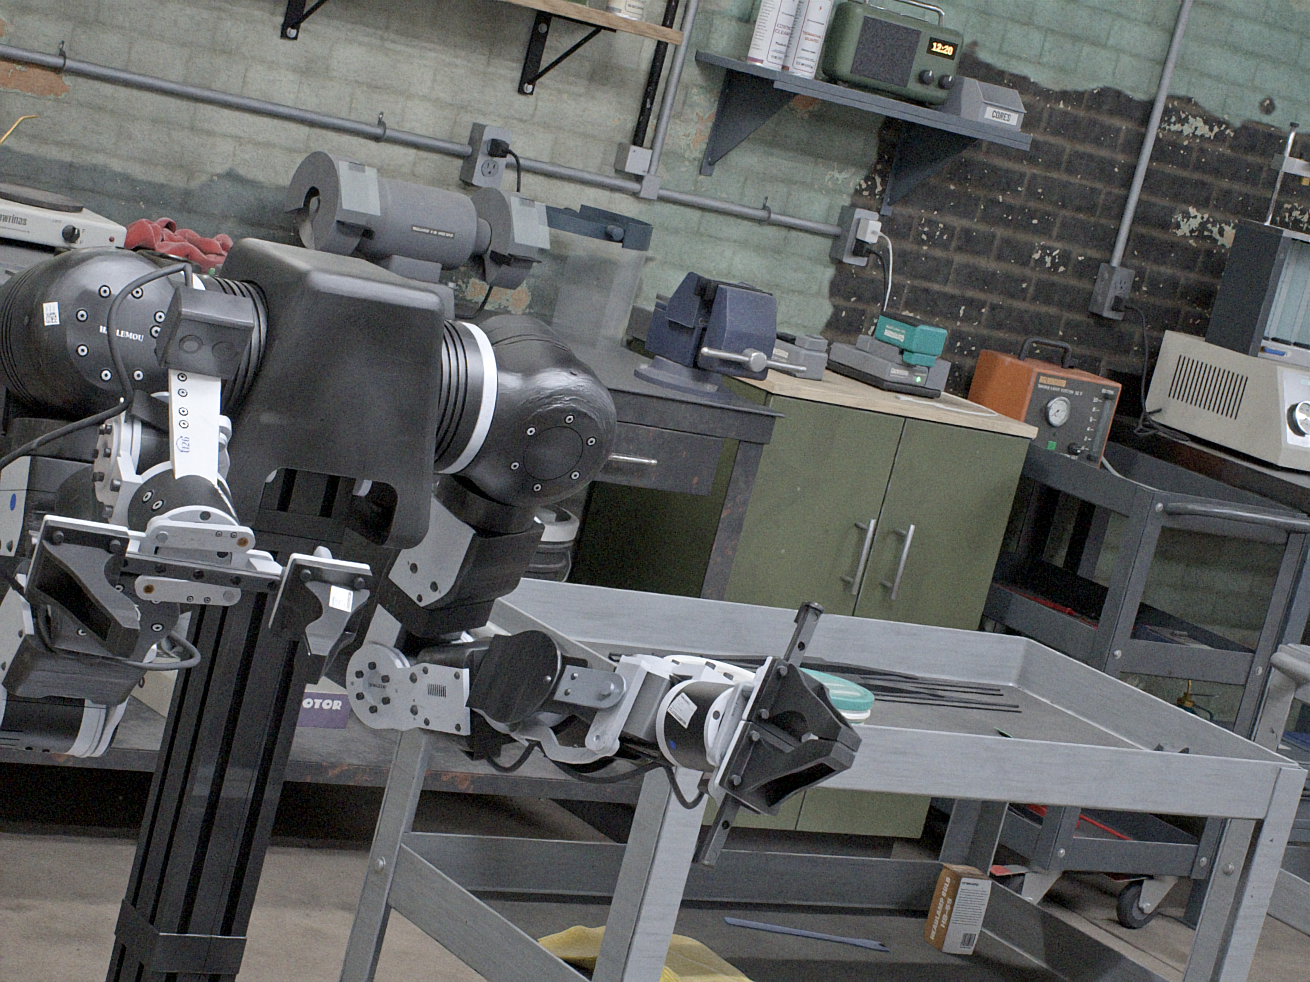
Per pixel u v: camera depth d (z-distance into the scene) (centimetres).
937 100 566.8
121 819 486.1
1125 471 607.8
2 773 494.5
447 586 198.7
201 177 505.7
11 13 479.5
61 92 487.5
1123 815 597.6
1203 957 402.4
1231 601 672.8
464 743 198.4
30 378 174.8
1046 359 622.5
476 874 314.8
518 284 509.5
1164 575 658.8
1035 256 613.3
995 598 573.2
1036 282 615.2
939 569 556.6
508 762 494.9
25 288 175.4
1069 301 621.5
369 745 483.2
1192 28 620.1
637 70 548.1
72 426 162.3
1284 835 315.4
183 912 191.1
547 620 311.1
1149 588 657.4
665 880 270.1
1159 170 625.9
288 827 505.1
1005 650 348.5
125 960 193.2
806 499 534.4
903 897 350.1
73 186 493.2
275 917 457.0
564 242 549.2
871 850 574.2
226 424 167.8
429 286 500.1
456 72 527.2
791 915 335.5
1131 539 545.5
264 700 189.1
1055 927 340.6
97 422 162.4
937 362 560.7
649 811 270.3
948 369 562.9
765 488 528.6
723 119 559.0
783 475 530.1
